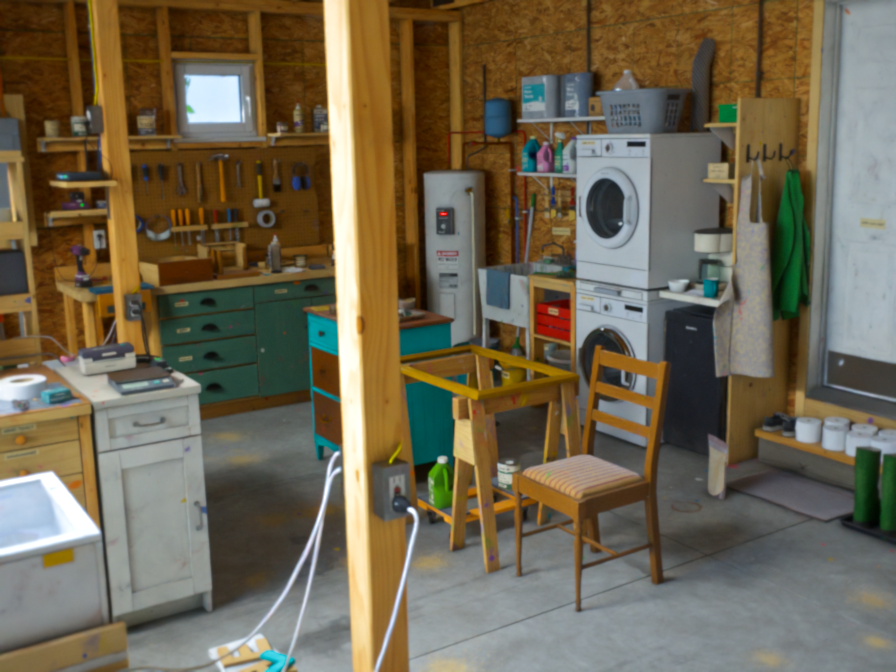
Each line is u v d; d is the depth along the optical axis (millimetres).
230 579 4070
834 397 5276
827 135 5159
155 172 6537
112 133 3976
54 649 1709
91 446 3443
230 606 3836
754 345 5079
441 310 7471
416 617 3718
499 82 7371
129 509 3553
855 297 5195
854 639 3493
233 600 3885
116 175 4009
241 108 6908
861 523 4420
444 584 3985
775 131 5128
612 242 5551
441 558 4229
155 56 6587
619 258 5588
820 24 5027
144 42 6536
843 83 5106
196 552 3710
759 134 5065
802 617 3657
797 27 5163
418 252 7767
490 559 4079
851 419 5158
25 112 6205
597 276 5766
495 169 7546
